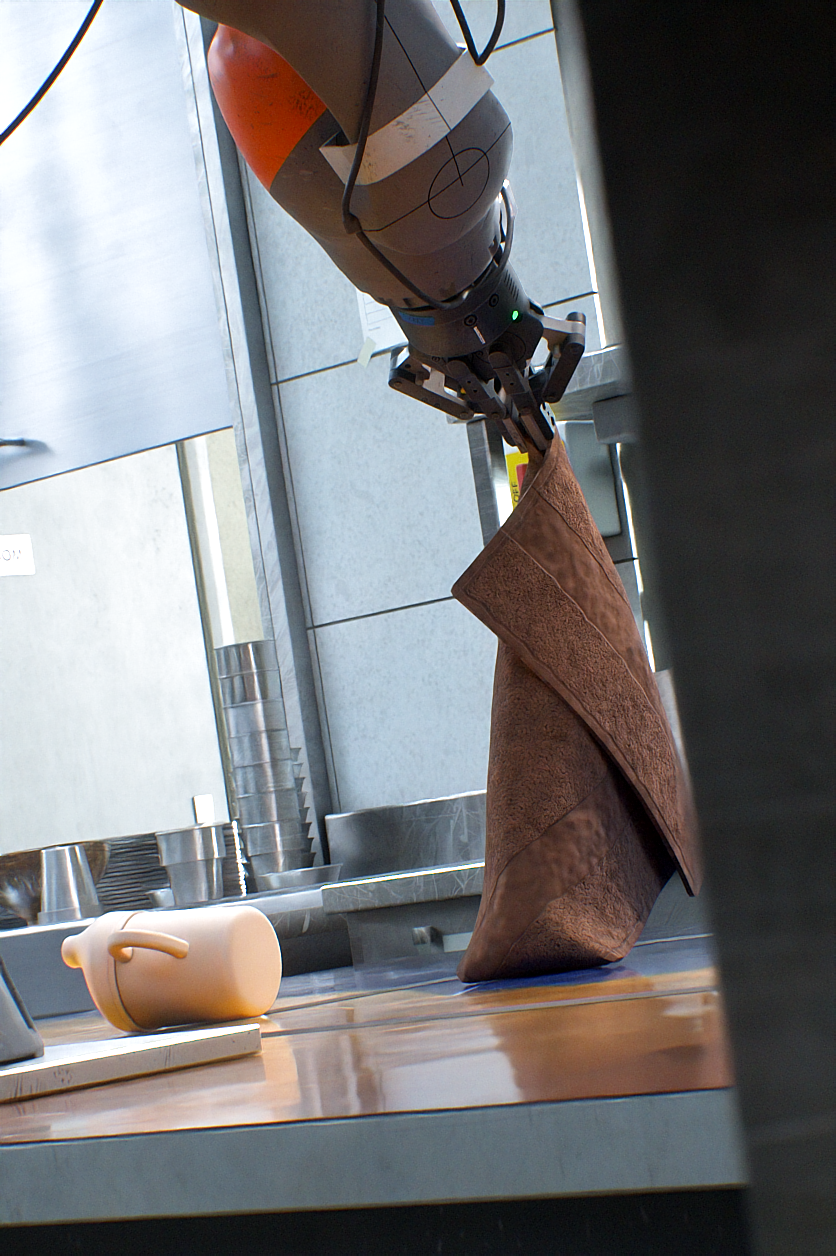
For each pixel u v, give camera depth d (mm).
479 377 2203
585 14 333
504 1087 1213
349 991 2369
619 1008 1628
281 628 4433
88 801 6443
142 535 6623
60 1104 1514
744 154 322
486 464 3865
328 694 4430
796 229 318
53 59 4674
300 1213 1221
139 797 6527
